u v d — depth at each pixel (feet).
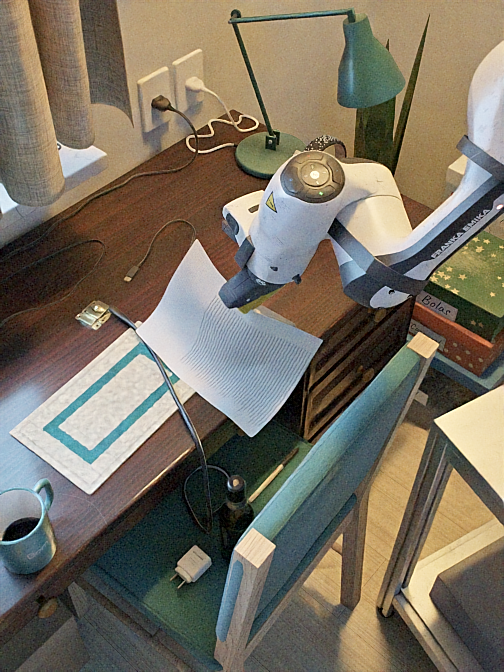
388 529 6.201
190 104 5.540
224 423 3.930
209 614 4.138
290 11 5.920
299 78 6.477
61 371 4.130
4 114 3.208
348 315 4.480
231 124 5.719
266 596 3.554
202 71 5.457
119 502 3.603
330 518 3.977
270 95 6.284
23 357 4.195
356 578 5.423
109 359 4.170
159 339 4.203
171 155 5.453
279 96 6.389
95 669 5.463
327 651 5.553
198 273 3.911
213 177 5.283
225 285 3.366
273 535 2.924
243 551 2.849
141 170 5.334
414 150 7.445
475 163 2.578
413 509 4.584
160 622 4.141
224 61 5.629
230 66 5.710
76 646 5.205
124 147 5.290
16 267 4.673
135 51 4.916
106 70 3.965
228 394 4.021
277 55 6.080
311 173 2.760
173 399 3.990
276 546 2.996
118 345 4.237
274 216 2.845
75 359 4.187
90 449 3.783
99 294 4.521
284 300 4.494
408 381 3.489
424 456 4.187
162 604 4.173
